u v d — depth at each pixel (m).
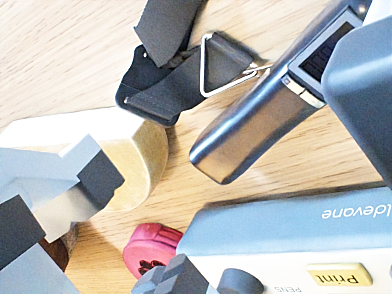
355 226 0.292
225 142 0.294
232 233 0.347
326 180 0.328
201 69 0.289
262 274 0.335
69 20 0.323
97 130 0.346
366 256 0.282
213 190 0.380
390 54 0.080
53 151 0.369
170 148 0.368
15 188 0.105
